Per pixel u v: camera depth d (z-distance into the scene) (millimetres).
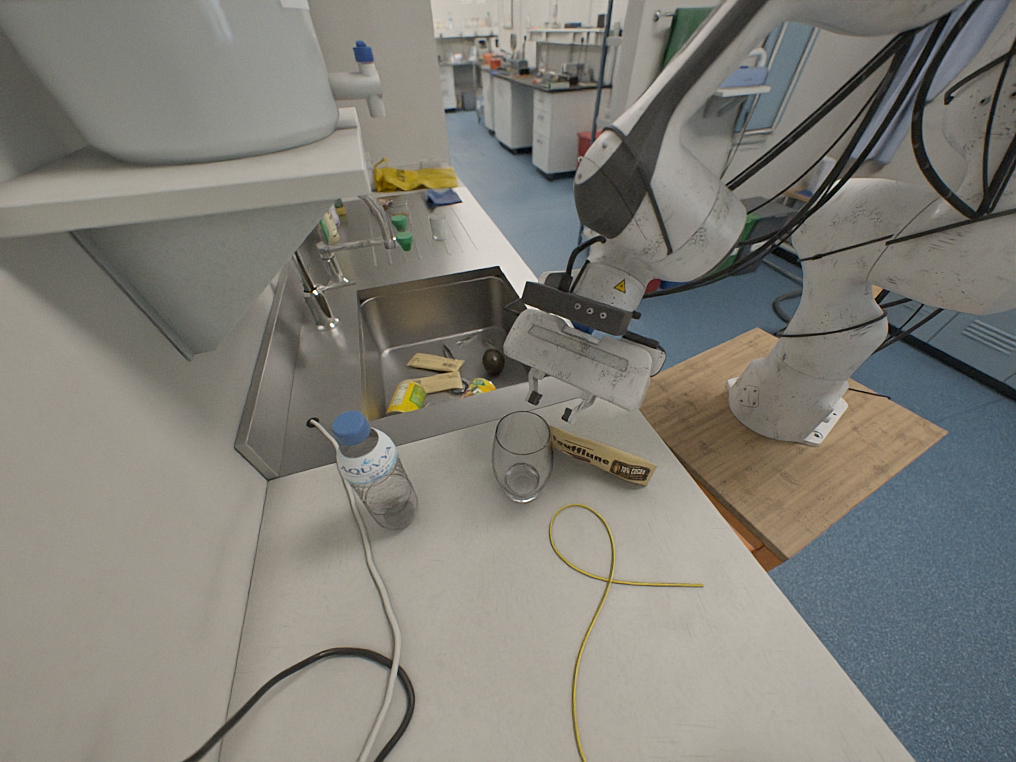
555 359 458
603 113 3956
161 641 311
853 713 346
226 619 392
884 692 999
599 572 439
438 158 1802
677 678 367
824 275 490
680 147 301
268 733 348
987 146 332
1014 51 302
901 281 430
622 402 412
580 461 550
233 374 526
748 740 335
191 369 437
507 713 352
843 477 587
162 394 381
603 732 341
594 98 3830
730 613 405
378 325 1020
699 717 346
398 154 1739
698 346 2060
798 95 2157
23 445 247
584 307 371
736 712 348
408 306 1013
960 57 1881
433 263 1029
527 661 380
